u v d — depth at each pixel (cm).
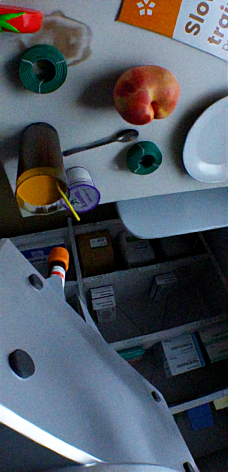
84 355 7.8
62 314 8.6
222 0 25.6
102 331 159.7
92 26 27.1
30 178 30.7
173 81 29.8
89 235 160.1
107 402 6.7
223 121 43.4
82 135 40.9
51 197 34.2
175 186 56.2
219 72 35.6
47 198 34.1
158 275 146.9
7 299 5.9
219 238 145.5
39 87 30.3
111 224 160.7
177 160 50.0
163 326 161.8
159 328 161.0
